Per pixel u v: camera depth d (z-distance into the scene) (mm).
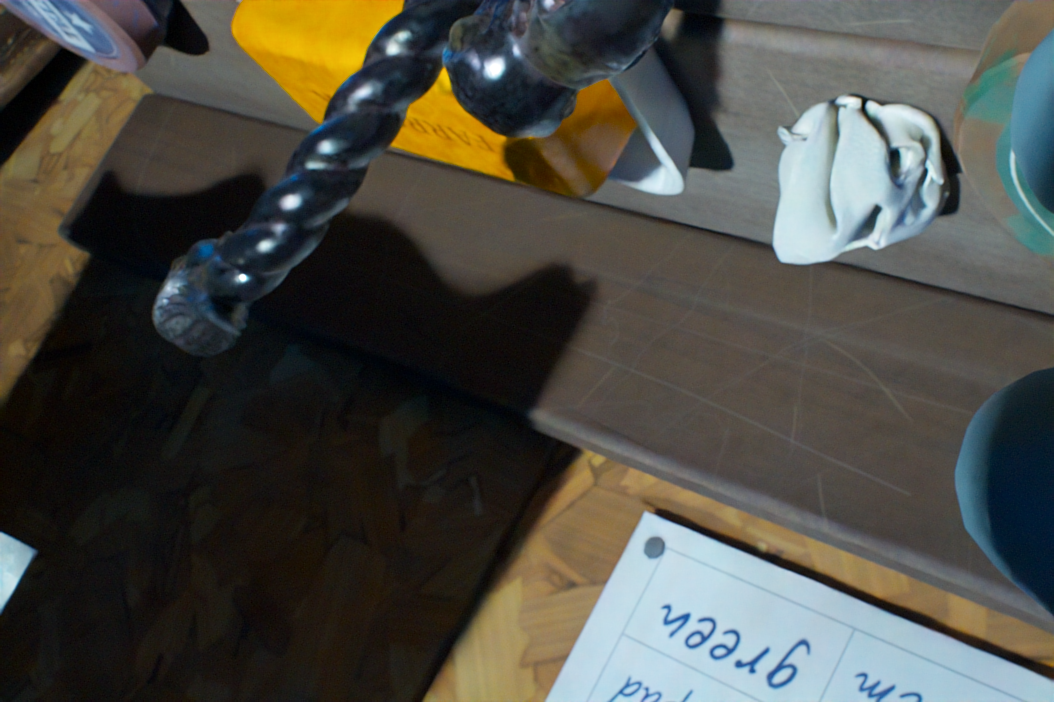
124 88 683
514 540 450
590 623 415
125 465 558
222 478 528
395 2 359
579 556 435
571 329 449
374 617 463
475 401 465
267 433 527
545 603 433
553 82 176
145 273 587
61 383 603
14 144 711
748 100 352
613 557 429
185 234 572
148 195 597
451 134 368
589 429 429
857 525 371
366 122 240
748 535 409
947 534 358
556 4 163
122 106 677
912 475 370
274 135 572
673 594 406
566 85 173
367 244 515
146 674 502
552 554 440
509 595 441
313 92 393
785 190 320
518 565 445
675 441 411
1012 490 141
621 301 444
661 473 416
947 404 374
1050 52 136
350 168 244
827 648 376
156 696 495
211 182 579
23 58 677
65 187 670
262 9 381
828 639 377
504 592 443
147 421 564
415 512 475
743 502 395
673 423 414
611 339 440
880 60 305
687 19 336
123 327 599
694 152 397
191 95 609
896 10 285
